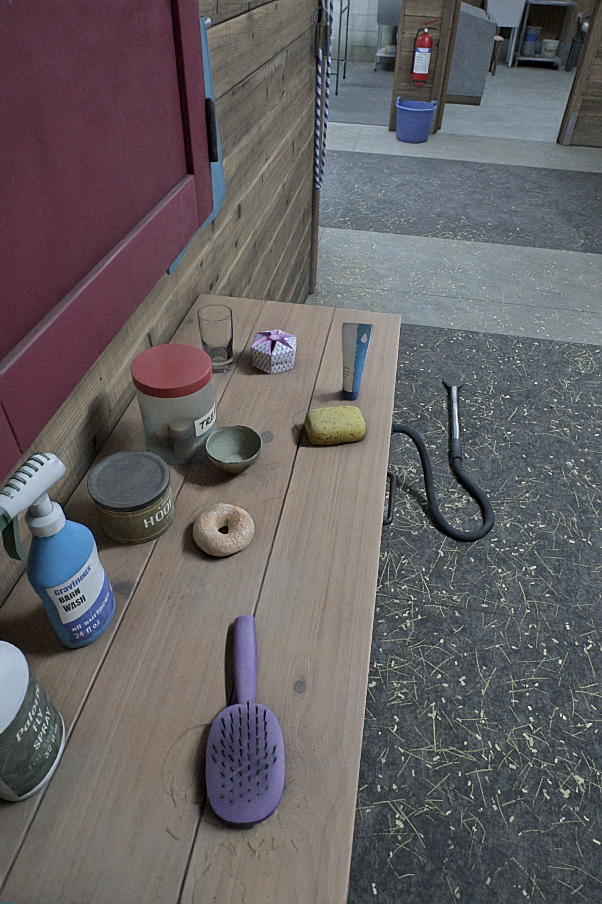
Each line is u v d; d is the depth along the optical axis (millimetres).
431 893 1242
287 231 2338
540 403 2549
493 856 1296
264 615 725
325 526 834
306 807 568
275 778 573
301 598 745
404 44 5346
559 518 2055
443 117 6340
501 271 3515
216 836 548
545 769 1436
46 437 787
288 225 2342
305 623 719
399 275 3432
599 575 1877
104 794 571
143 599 737
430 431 2387
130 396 1043
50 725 563
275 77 1794
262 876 525
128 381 1026
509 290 3334
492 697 1570
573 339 2956
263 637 703
